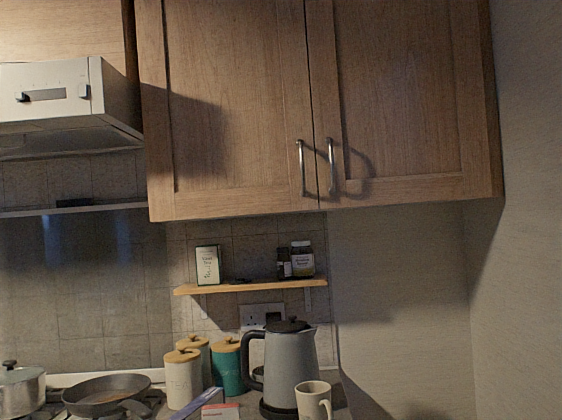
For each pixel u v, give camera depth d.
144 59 1.170
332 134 1.156
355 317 1.476
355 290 1.476
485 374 1.372
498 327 1.259
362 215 1.474
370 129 1.161
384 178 1.152
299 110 1.159
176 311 1.485
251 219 1.477
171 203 1.169
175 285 1.485
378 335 1.474
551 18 0.906
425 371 1.469
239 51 1.171
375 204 1.153
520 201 1.088
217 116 1.173
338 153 1.156
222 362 1.290
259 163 1.170
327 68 1.156
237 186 1.172
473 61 1.145
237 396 1.289
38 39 1.179
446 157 1.155
